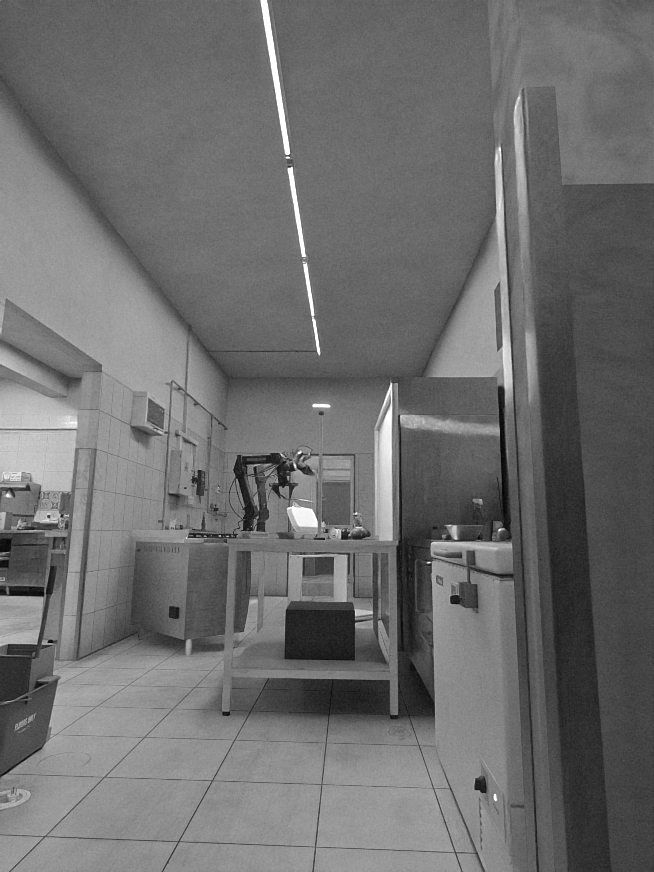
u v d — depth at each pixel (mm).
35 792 1873
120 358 4498
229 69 2867
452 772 1831
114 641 4411
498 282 4043
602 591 426
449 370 5987
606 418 450
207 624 4096
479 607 1470
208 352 7291
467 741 1607
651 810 397
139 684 3222
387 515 3403
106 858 1499
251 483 8211
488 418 3848
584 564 428
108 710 2745
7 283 3004
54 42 2722
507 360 549
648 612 422
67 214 3640
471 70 2853
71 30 2656
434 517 3742
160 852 1531
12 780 1961
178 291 5508
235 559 2818
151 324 5201
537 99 503
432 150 3448
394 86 2961
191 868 1460
